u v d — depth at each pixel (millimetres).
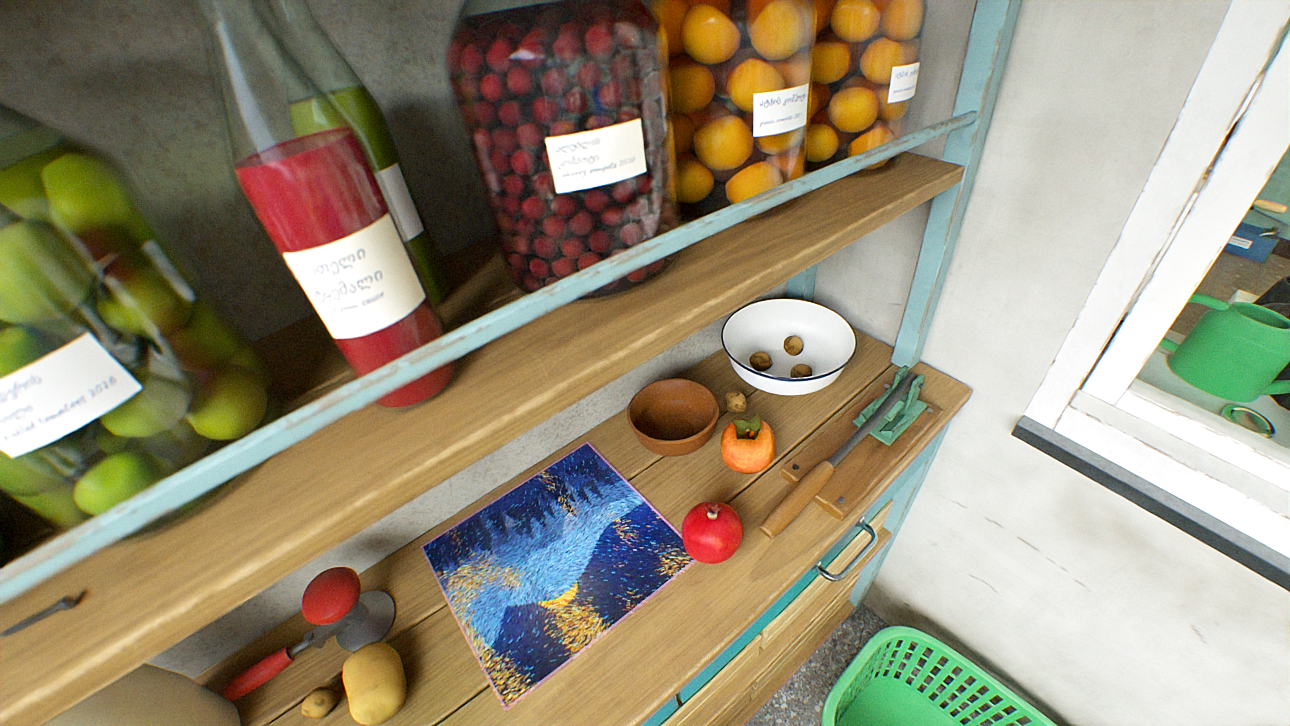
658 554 560
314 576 528
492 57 249
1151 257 464
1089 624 740
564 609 518
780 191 341
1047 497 706
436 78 375
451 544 589
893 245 719
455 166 423
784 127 387
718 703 771
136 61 252
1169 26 363
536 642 492
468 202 447
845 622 1274
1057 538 722
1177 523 535
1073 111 456
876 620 1267
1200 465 520
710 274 379
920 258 639
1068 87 449
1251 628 530
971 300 662
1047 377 624
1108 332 535
